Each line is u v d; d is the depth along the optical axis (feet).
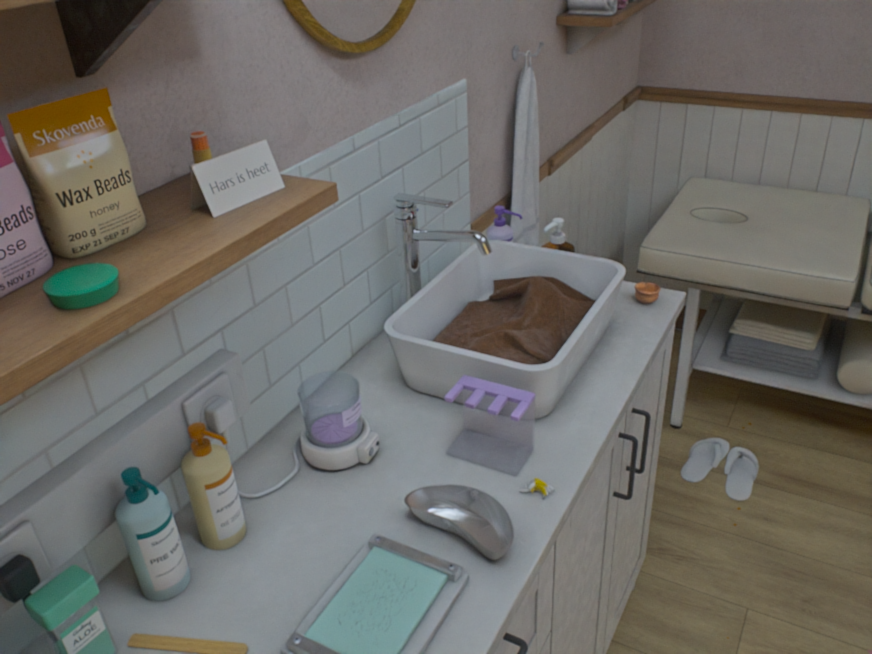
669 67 8.987
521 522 3.549
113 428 3.217
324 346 4.515
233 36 3.418
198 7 3.213
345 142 4.271
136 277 2.480
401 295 4.930
